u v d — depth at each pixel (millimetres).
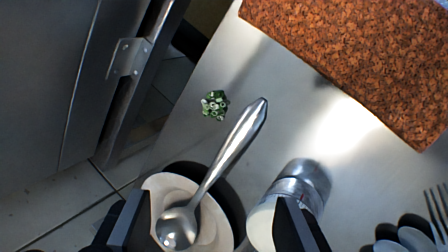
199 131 317
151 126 575
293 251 92
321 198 268
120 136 438
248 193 309
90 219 409
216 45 276
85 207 419
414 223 227
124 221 92
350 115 233
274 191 256
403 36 186
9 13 181
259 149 286
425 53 181
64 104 309
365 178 241
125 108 397
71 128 352
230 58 273
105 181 474
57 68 264
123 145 469
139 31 344
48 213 377
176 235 381
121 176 501
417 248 229
